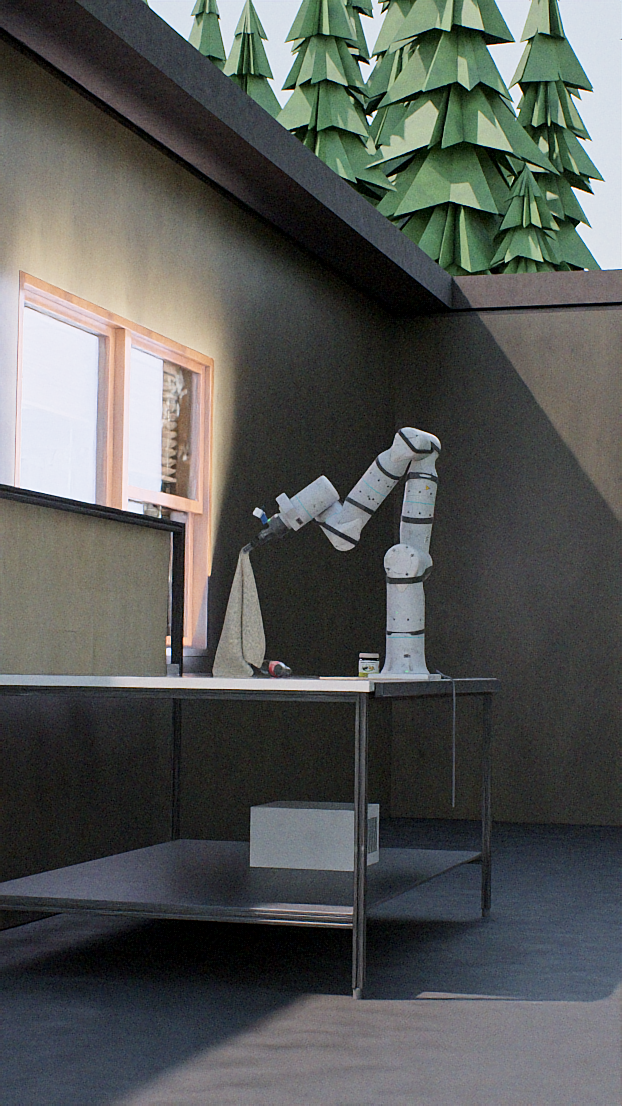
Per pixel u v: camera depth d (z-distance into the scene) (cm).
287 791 958.2
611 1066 445.4
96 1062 441.7
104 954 603.7
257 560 914.3
